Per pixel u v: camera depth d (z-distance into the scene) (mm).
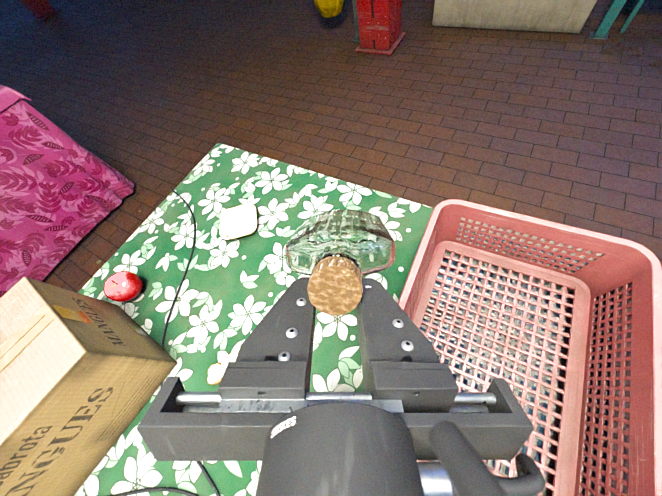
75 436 476
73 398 446
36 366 436
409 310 446
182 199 879
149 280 751
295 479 76
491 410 119
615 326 384
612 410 341
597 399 372
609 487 310
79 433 480
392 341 136
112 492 522
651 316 339
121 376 507
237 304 669
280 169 875
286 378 109
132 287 691
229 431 100
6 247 1652
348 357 565
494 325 490
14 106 1491
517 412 106
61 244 1873
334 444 81
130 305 722
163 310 697
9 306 507
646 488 275
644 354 329
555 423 410
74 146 1757
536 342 466
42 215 1740
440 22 2576
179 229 825
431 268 530
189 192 898
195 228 809
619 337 375
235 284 697
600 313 420
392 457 82
